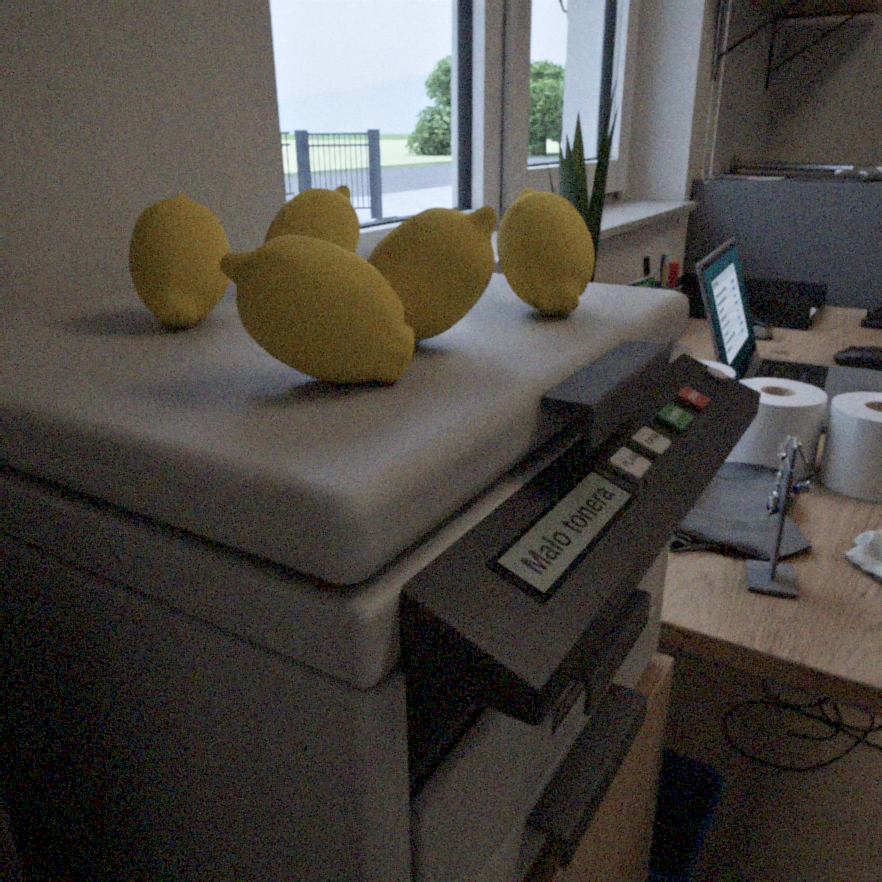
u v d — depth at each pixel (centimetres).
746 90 237.7
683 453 43.5
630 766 61.8
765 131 271.8
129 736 38.2
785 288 190.6
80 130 60.4
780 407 94.5
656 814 118.3
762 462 97.7
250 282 34.0
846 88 259.8
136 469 30.6
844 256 192.7
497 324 47.6
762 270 203.7
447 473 30.1
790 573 76.7
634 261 178.6
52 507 35.1
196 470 28.9
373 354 34.9
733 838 135.9
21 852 50.9
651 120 201.0
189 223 46.4
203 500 28.9
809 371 135.5
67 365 40.2
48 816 47.3
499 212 153.0
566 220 48.1
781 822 138.9
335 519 25.8
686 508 40.7
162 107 66.2
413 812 33.3
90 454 32.0
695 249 210.9
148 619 33.7
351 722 28.4
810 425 95.6
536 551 32.0
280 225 53.3
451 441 30.8
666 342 53.2
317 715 29.4
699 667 178.7
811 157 271.5
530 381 37.3
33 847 51.2
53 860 50.3
